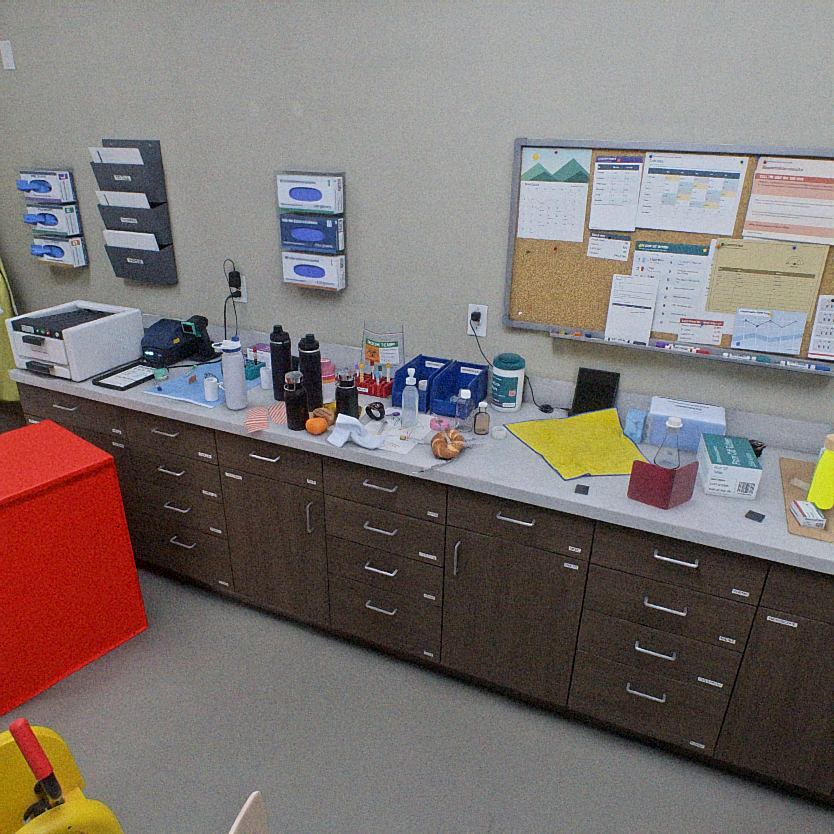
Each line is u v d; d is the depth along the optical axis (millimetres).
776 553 1571
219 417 2207
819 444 2004
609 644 1901
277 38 2264
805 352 1933
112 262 2897
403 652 2388
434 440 1982
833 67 1668
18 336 2510
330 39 2188
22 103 2860
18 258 3248
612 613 1857
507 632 2043
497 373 2240
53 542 2110
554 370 2297
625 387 2214
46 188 2895
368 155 2286
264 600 2482
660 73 1834
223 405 2300
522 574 1937
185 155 2604
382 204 2333
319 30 2192
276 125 2389
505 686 2243
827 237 1794
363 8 2105
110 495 2231
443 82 2089
